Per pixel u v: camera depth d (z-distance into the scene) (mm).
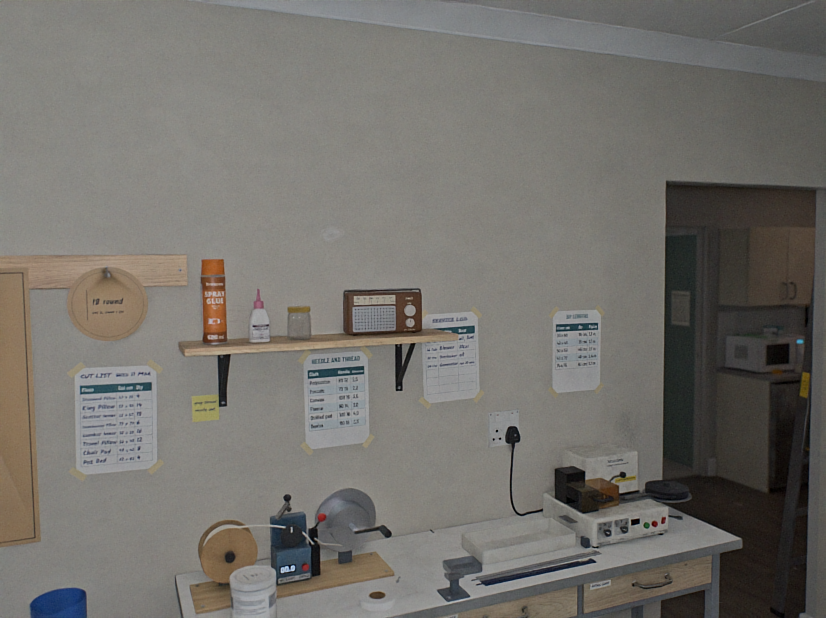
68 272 1889
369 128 2215
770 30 2539
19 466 1823
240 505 2121
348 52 2175
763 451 5406
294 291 2150
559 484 2353
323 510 2042
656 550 2184
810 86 2961
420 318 2191
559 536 2188
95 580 1974
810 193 6117
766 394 5363
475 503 2439
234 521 1943
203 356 2055
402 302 2168
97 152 1916
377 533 2301
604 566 2074
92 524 1963
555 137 2484
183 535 2061
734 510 5027
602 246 2589
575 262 2546
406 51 2249
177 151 1996
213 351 1871
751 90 2833
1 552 1879
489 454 2450
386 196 2249
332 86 2161
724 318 5797
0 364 1793
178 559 2059
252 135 2075
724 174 2801
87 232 1917
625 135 2602
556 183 2496
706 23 2455
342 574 2012
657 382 2726
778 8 2314
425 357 2333
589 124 2537
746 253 5488
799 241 5672
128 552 2004
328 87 2156
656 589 2202
